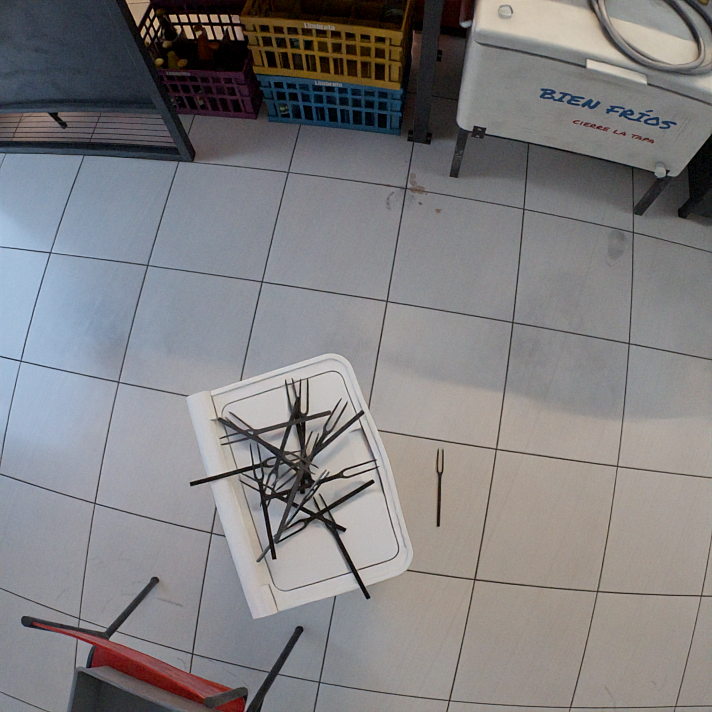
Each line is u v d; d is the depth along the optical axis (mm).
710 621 1540
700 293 1763
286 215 1840
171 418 1715
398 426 1698
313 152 1885
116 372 1748
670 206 1828
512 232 1814
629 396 1700
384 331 1756
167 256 1822
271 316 1773
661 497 1633
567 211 1827
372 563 1082
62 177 1898
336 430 1136
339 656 1564
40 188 1893
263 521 1103
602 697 1508
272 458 1116
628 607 1566
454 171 1820
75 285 1810
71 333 1777
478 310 1764
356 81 1639
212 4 1773
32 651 1563
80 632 974
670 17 1211
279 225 1834
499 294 1773
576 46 1184
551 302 1765
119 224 1851
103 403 1729
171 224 1845
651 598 1568
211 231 1836
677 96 1219
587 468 1659
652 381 1708
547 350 1735
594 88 1286
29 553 1632
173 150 1853
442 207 1835
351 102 1752
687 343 1729
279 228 1831
